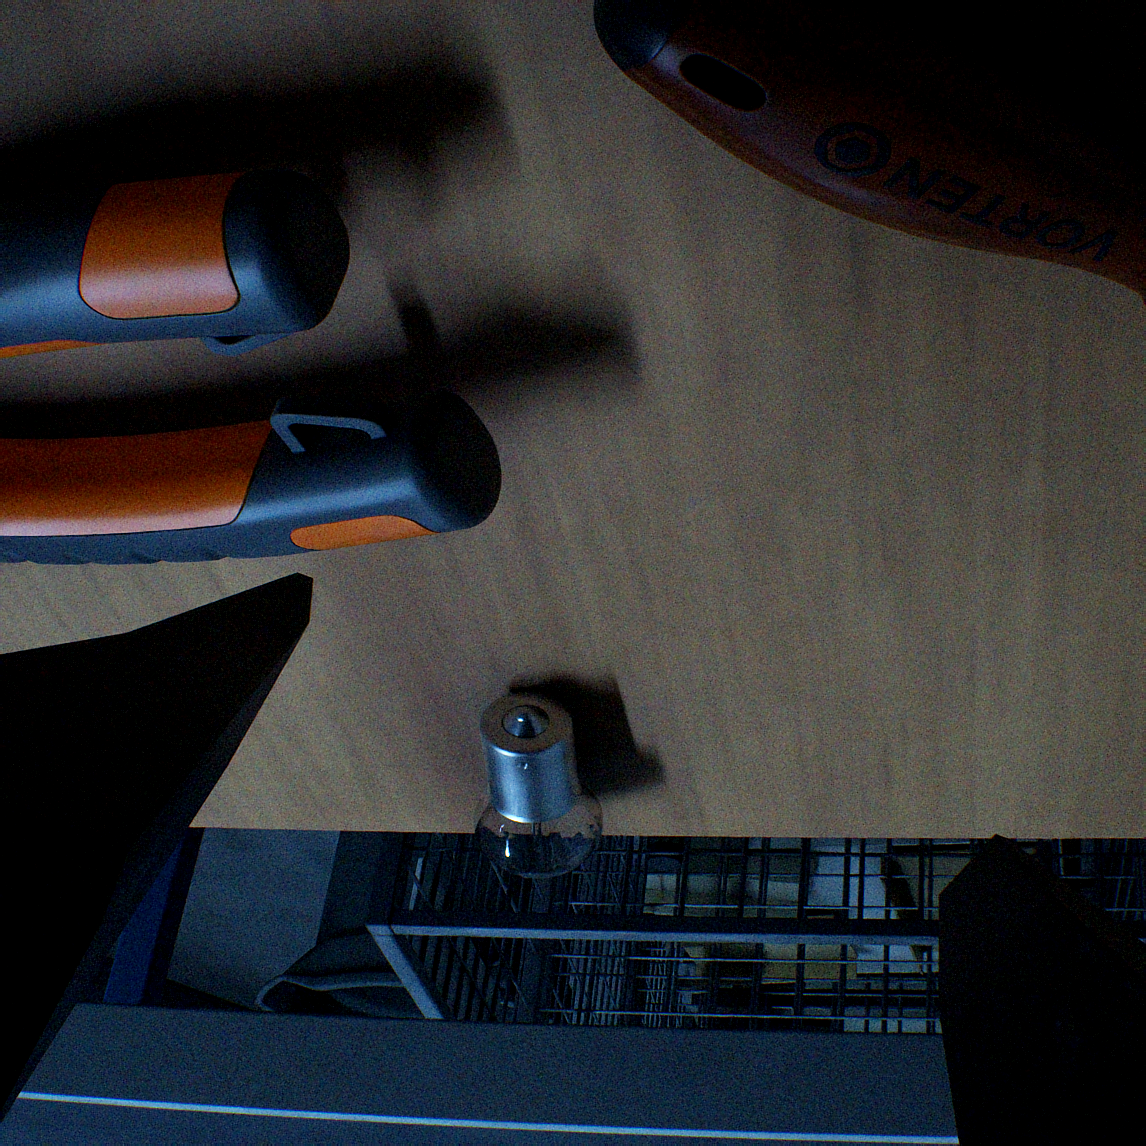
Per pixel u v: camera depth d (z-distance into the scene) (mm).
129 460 256
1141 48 199
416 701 334
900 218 193
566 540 288
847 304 239
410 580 302
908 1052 498
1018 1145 158
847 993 2019
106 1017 542
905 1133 483
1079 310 235
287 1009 2083
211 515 247
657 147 219
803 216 226
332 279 214
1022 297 234
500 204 230
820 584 292
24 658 116
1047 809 346
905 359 246
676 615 303
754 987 1552
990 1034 167
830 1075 497
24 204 214
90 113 223
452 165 225
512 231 234
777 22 178
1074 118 187
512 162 224
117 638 128
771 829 363
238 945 2663
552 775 322
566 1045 515
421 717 339
